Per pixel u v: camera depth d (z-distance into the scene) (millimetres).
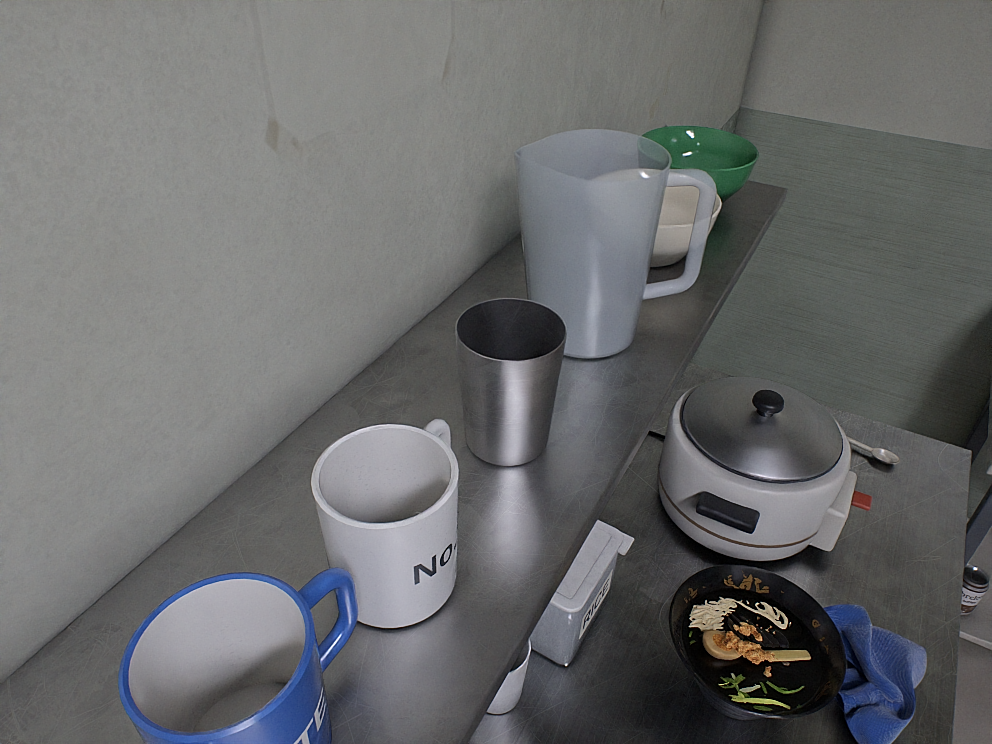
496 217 797
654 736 899
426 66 598
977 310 1751
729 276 789
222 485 539
